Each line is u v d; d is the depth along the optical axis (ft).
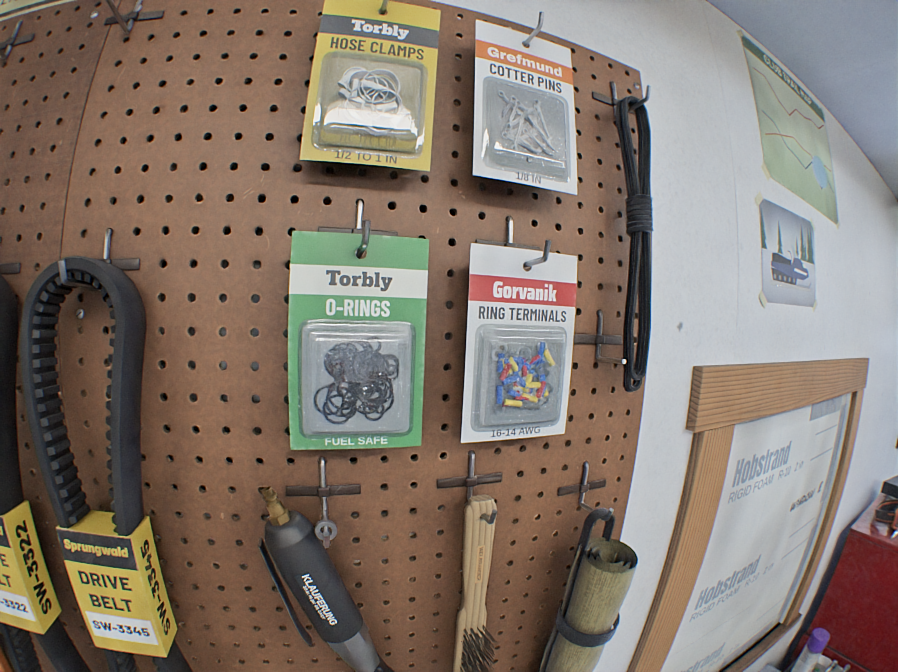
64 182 0.709
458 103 1.026
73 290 0.751
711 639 1.976
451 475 1.097
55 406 0.659
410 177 0.993
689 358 1.464
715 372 1.449
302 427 0.860
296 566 0.814
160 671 0.681
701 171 1.428
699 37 1.415
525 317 0.999
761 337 1.646
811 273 1.821
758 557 2.006
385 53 0.838
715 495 1.547
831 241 1.941
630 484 1.315
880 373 2.640
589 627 1.028
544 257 0.899
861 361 2.197
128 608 0.651
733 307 1.544
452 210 1.118
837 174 1.994
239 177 0.865
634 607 1.545
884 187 2.584
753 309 1.604
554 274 1.012
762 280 1.614
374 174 0.965
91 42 0.666
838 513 2.544
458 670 1.035
